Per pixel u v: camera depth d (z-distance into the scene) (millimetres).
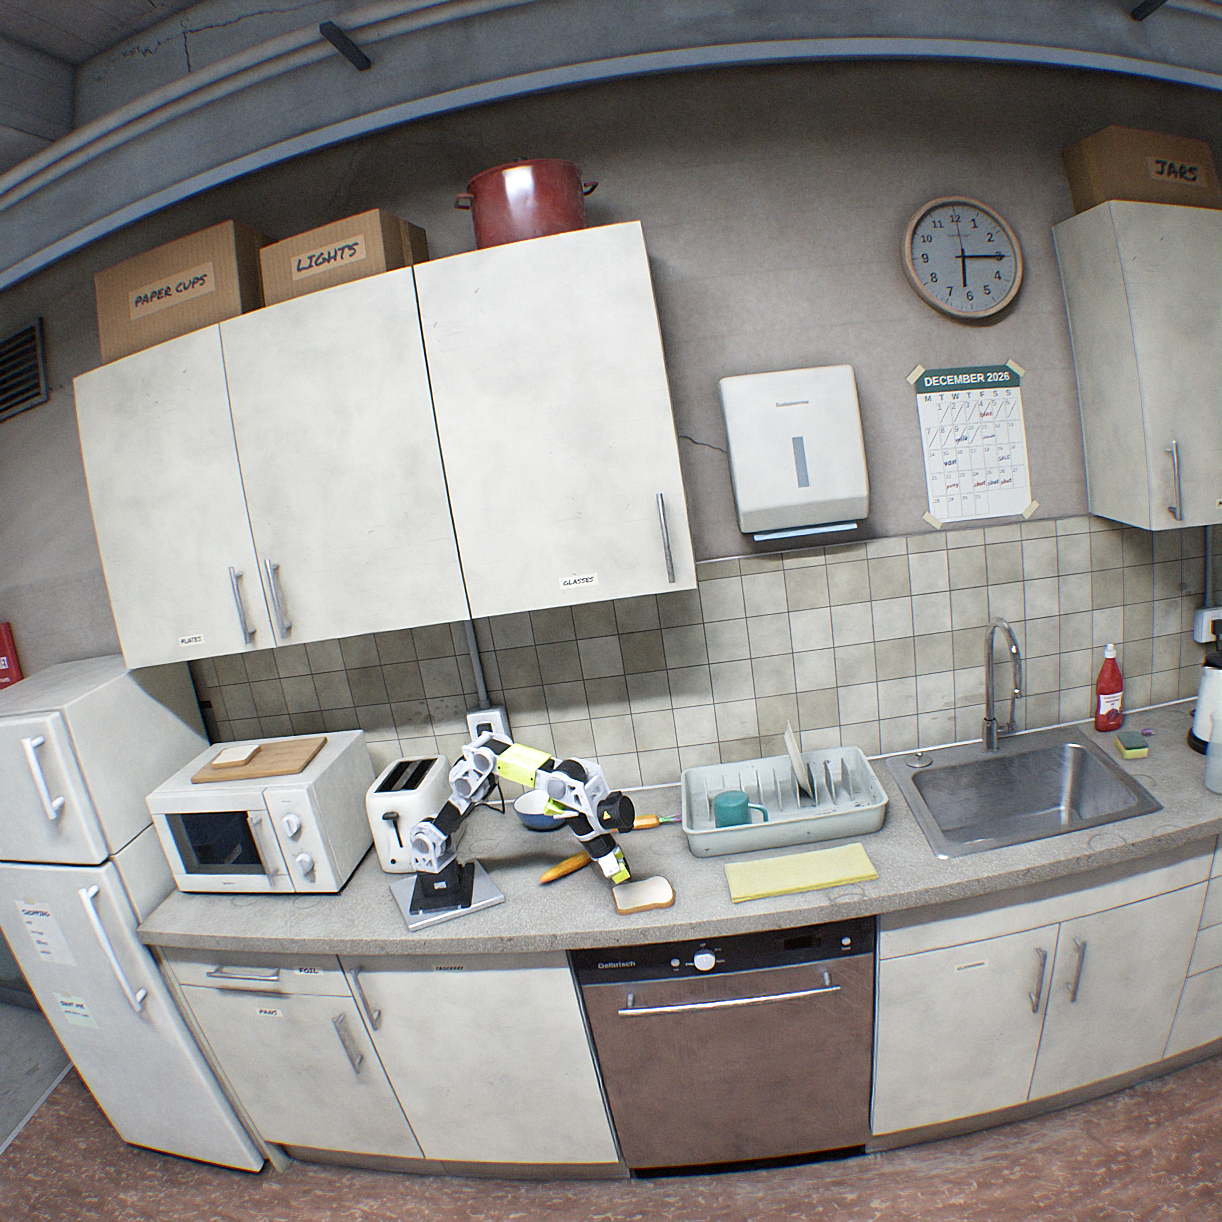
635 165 1697
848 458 1698
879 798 1677
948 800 1882
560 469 1559
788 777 1944
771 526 1779
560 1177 1811
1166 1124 1460
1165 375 1400
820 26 1560
